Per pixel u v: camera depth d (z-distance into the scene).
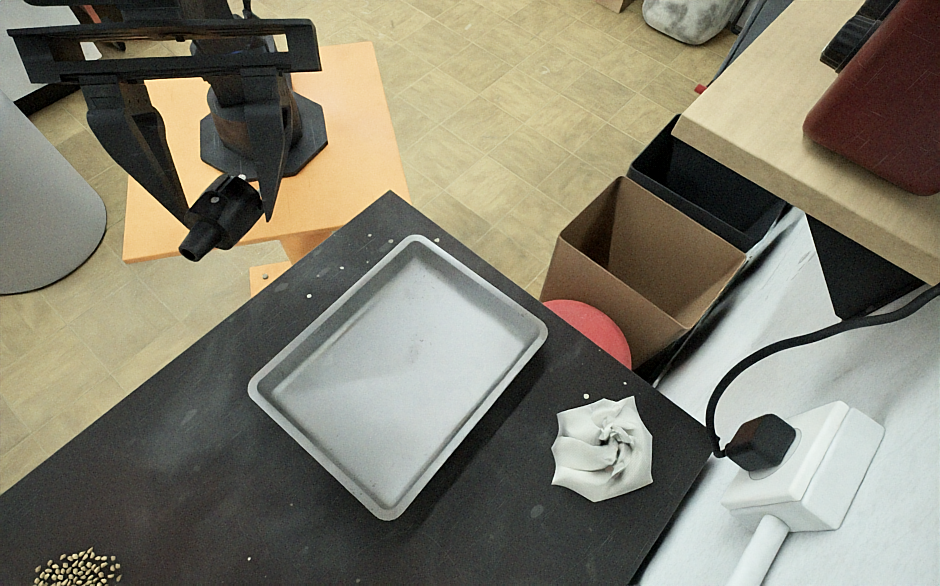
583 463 0.484
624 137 1.903
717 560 0.390
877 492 0.288
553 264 1.201
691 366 1.069
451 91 1.989
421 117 1.917
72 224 1.482
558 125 1.921
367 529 0.478
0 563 0.456
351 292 0.549
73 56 0.270
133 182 0.756
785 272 0.931
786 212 1.544
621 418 0.506
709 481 0.519
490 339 0.568
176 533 0.471
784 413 0.479
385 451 0.508
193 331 1.483
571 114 1.950
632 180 1.232
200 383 0.538
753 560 0.316
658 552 0.501
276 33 0.290
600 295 1.149
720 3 1.967
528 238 1.674
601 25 2.213
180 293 1.540
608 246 1.391
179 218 0.308
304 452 0.509
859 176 0.329
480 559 0.469
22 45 0.248
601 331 1.045
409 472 0.499
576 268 1.141
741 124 0.347
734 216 1.399
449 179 1.780
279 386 0.532
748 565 0.315
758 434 0.341
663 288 1.348
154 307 1.515
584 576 0.465
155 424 0.517
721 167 1.326
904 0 0.261
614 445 0.487
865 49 0.282
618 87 2.031
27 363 1.423
